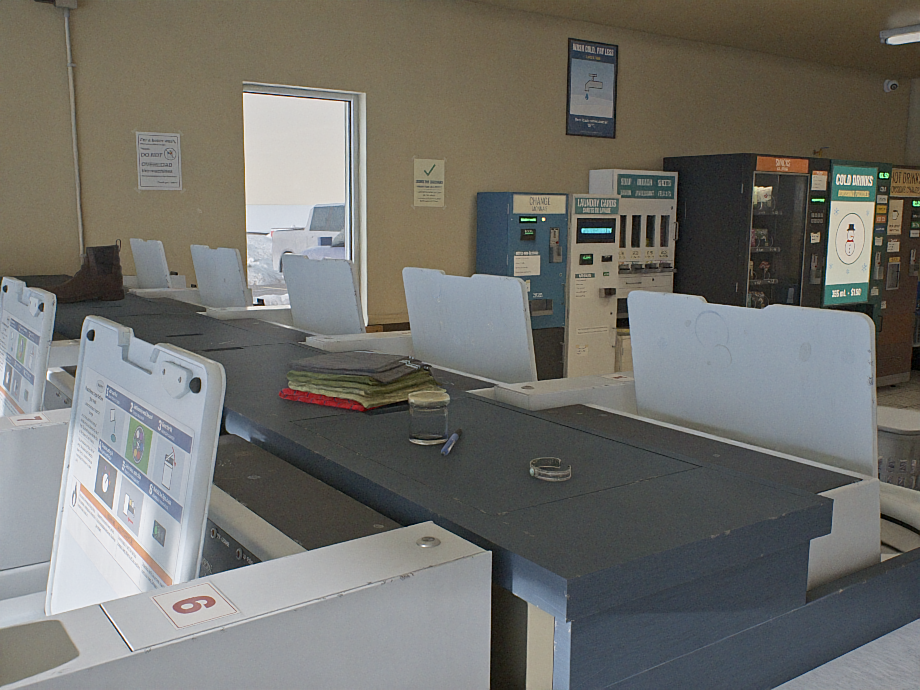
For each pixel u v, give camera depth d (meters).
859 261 6.683
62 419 1.316
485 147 5.544
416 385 1.516
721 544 0.889
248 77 4.628
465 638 0.809
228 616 0.686
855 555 1.137
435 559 0.794
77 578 1.056
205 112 4.523
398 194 5.229
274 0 4.656
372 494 1.049
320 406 1.441
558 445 1.216
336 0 4.854
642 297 1.548
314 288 2.619
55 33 4.086
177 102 4.437
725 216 5.978
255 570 0.772
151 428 0.891
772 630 0.983
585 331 5.735
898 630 1.138
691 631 0.901
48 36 4.071
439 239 5.433
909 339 7.390
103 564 0.976
